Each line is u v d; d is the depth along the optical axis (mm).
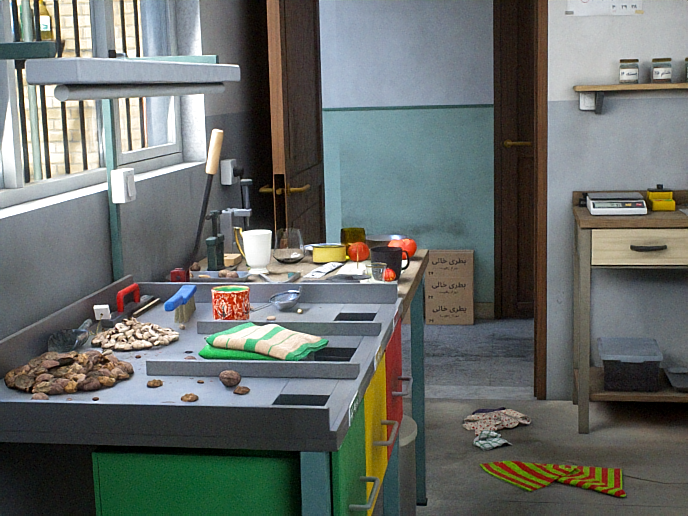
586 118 4404
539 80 4408
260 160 4256
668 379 4332
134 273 2829
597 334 4545
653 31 4306
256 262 2998
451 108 6063
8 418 1686
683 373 4404
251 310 2496
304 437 1613
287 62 3753
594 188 4446
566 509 3453
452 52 6010
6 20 2282
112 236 2625
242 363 1961
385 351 2273
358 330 2260
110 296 2534
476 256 6181
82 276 2486
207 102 3512
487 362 5273
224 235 3311
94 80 1650
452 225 6173
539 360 4603
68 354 2006
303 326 2277
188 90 2236
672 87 4178
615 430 4209
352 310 2517
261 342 2064
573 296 4501
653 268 4462
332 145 6206
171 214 3138
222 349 2092
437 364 5261
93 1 2835
